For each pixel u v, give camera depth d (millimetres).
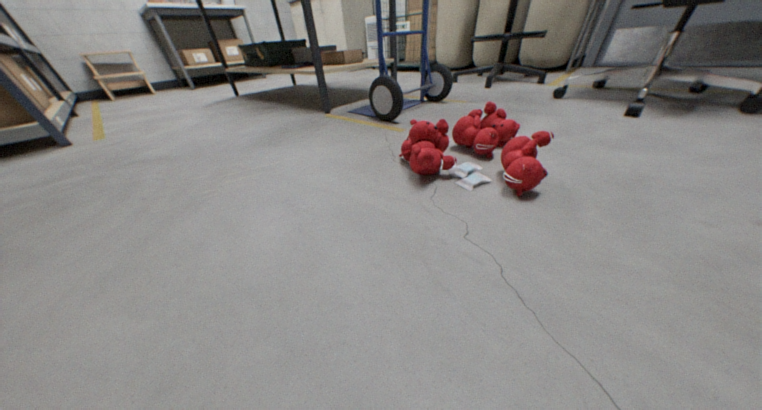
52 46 2312
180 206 608
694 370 252
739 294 315
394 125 1049
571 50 1804
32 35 2215
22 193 743
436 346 289
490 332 298
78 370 297
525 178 500
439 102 1350
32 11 2171
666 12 1683
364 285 370
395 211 523
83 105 2348
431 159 555
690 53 1697
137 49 2715
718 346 268
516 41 1987
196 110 1689
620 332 287
